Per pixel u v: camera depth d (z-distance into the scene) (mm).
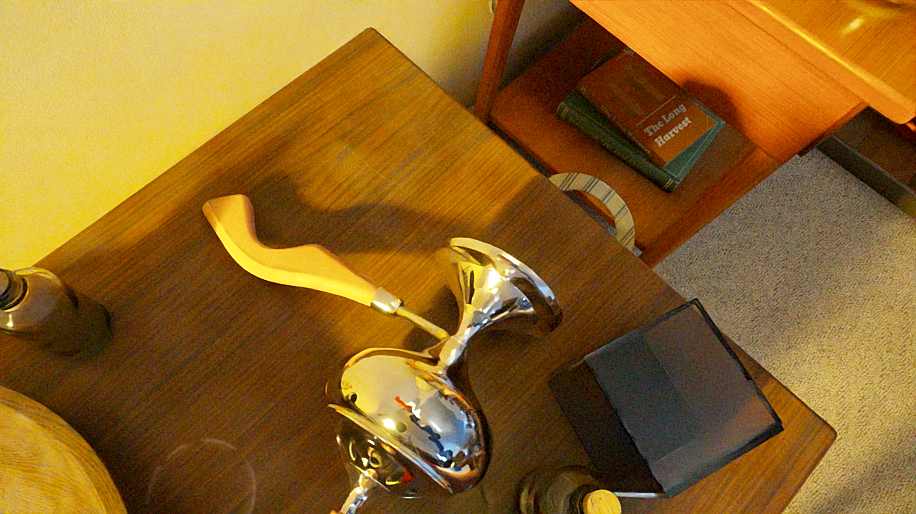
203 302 388
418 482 284
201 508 343
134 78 454
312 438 360
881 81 429
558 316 331
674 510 355
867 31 445
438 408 274
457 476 281
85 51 408
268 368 374
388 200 421
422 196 423
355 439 287
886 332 1001
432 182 427
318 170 427
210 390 368
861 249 1055
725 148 896
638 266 412
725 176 623
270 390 370
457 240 332
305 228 410
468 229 416
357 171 428
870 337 996
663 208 854
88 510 297
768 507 359
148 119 496
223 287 392
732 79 535
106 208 537
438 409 274
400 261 405
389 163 431
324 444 360
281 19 526
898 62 436
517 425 369
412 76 460
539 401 375
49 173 461
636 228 841
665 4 535
